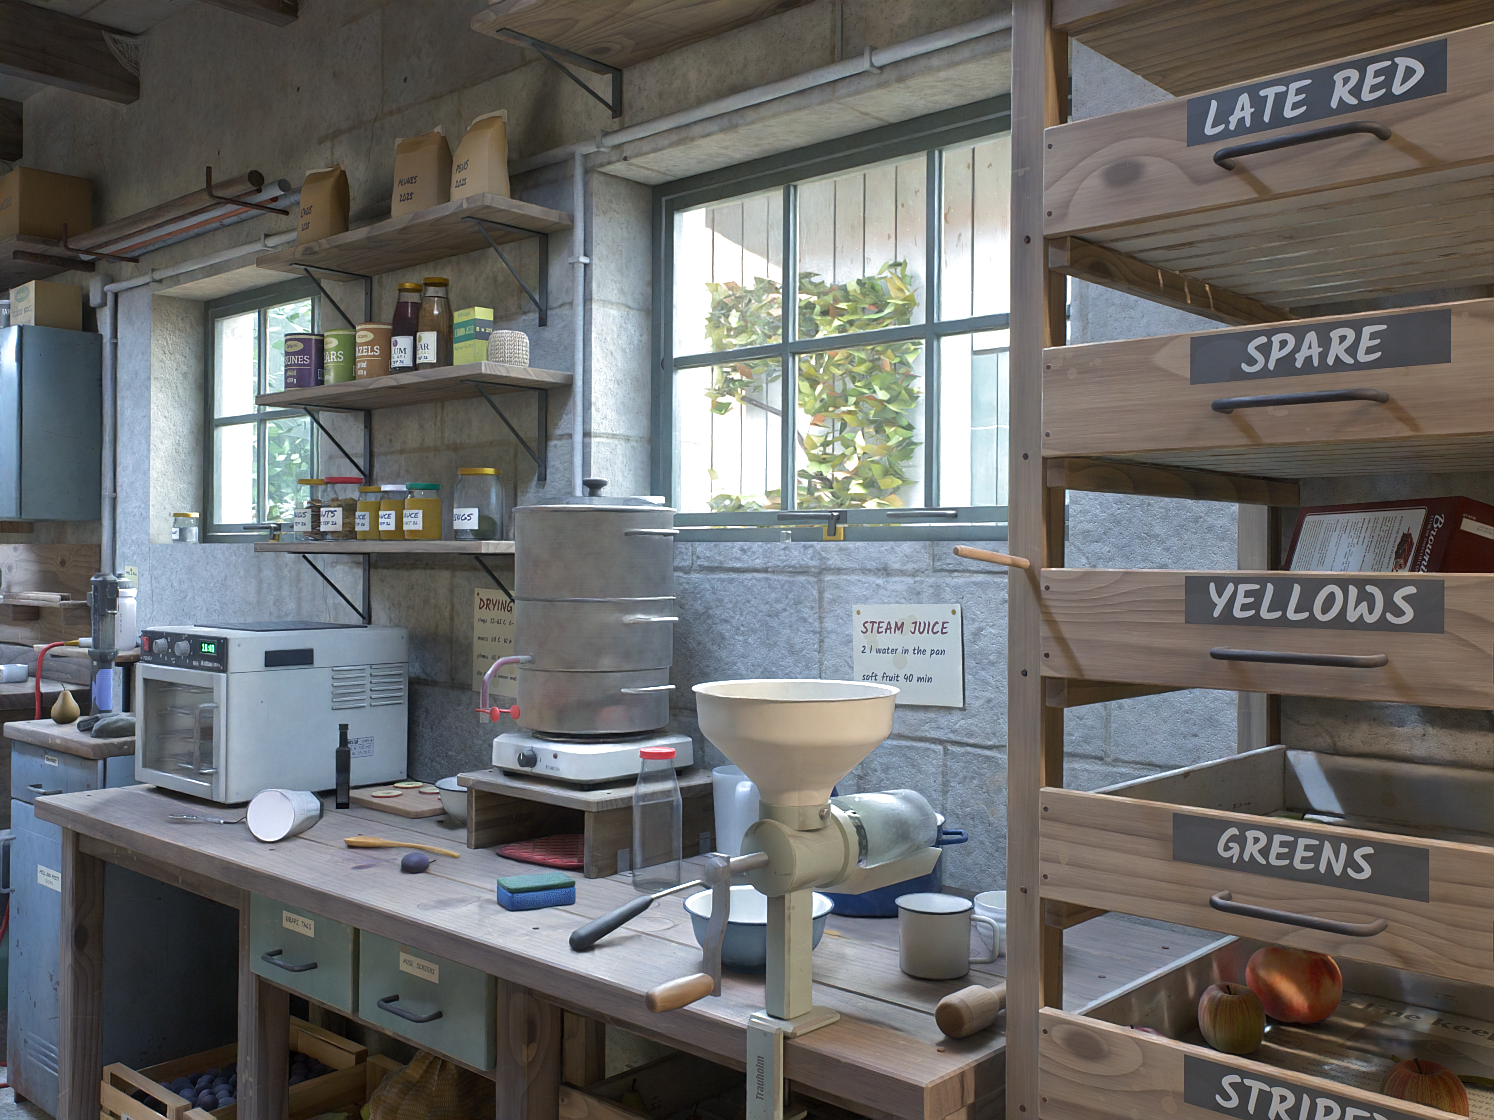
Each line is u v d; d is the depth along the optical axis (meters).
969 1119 1.299
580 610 2.075
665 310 2.642
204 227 3.517
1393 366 1.035
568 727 2.082
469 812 2.200
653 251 2.660
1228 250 1.316
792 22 2.223
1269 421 1.098
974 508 2.160
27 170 3.862
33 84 4.299
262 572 3.387
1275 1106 1.091
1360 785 1.560
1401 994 1.529
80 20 3.759
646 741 2.131
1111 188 1.194
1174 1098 1.149
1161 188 1.162
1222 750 1.726
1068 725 1.873
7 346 3.908
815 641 2.180
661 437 2.647
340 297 3.152
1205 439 1.134
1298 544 1.447
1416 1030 1.439
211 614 3.566
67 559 4.141
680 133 2.397
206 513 3.910
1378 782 1.547
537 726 2.106
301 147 3.274
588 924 1.653
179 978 2.971
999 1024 1.392
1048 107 1.249
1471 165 1.011
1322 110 1.072
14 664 4.186
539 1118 1.704
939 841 1.841
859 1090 1.284
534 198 2.672
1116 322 1.830
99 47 3.796
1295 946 1.081
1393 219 1.187
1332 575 1.064
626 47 2.389
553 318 2.630
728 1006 1.441
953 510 2.187
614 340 2.594
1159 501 1.786
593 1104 1.630
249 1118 2.148
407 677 2.796
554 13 2.243
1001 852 1.944
